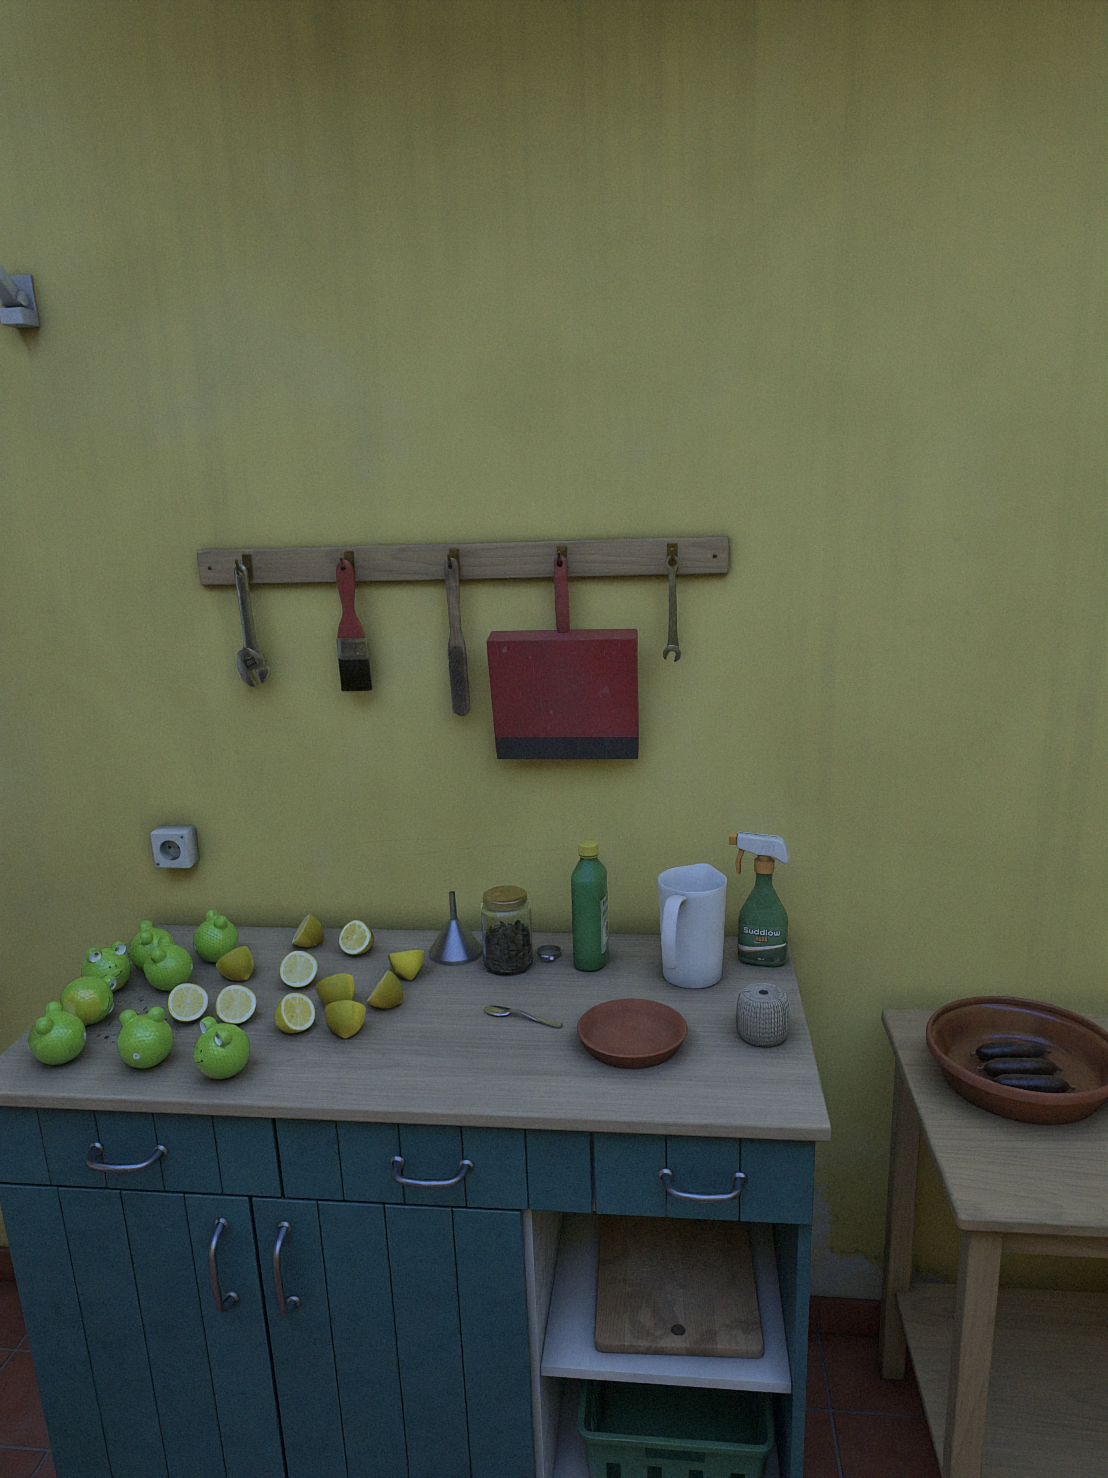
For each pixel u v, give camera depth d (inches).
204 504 68.52
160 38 61.36
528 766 70.72
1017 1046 63.03
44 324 66.61
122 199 64.02
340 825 73.53
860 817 68.95
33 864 77.31
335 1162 55.55
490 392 64.51
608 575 66.05
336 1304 58.10
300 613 69.73
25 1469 71.02
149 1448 62.70
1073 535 62.75
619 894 72.44
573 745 68.20
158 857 74.19
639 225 61.01
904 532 63.84
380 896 74.65
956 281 59.85
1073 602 63.77
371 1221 56.30
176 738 73.23
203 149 62.71
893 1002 72.19
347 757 72.09
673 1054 57.22
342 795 72.90
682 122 59.33
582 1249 67.81
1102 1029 62.21
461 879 73.55
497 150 60.84
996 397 61.23
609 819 71.05
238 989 62.51
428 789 72.02
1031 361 60.50
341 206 62.65
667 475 64.59
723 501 64.61
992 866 68.79
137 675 72.30
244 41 60.87
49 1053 57.34
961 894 69.55
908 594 64.79
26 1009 80.84
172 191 63.55
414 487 66.61
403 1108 53.58
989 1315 53.46
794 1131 51.14
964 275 59.72
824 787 68.69
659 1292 63.08
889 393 61.85
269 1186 56.48
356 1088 55.43
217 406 66.71
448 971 67.97
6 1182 58.85
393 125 61.13
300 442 66.70
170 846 74.95
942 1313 71.51
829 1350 78.18
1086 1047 62.77
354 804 72.98
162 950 65.45
